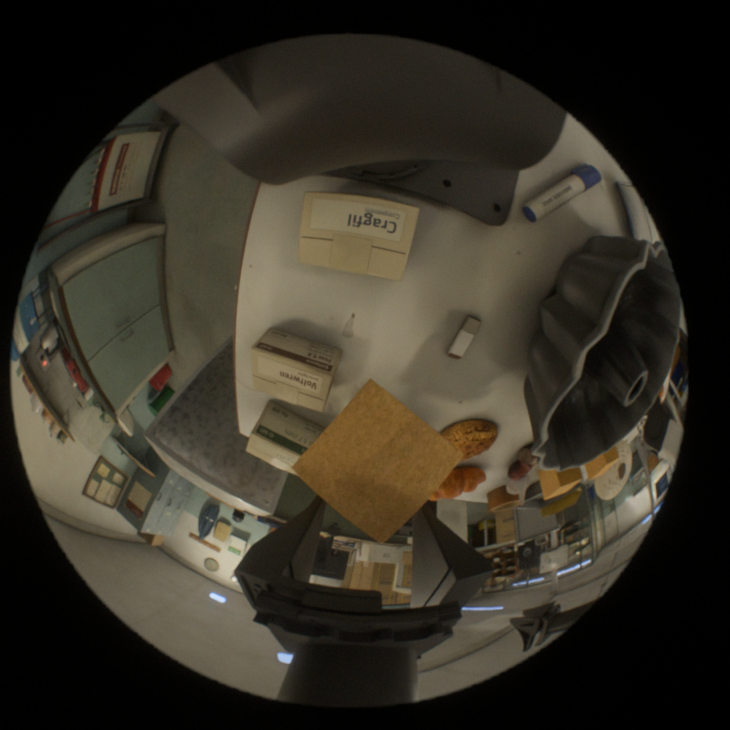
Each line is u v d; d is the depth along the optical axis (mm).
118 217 488
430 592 58
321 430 291
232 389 695
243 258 159
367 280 159
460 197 94
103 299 510
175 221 724
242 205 693
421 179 93
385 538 96
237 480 519
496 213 93
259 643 524
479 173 77
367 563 2246
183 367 1553
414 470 107
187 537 2089
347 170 94
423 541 90
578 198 50
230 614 907
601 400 132
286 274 166
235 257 874
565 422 164
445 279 145
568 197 51
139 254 644
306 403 206
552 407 86
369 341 195
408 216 96
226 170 558
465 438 236
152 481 1545
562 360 88
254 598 51
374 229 104
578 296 71
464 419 239
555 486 232
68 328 302
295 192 119
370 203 94
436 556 70
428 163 84
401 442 113
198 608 679
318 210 101
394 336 187
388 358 203
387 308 171
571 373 73
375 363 210
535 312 138
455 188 91
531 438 244
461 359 187
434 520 93
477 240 118
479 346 174
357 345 200
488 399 212
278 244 149
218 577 1814
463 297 150
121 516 1005
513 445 260
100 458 853
